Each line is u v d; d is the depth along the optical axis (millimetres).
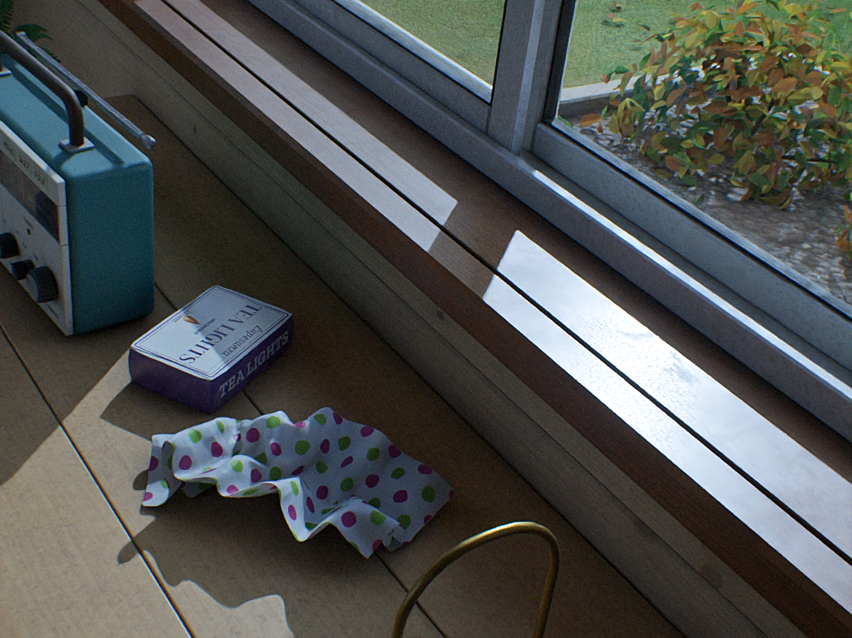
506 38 1032
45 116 1067
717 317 878
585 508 918
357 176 1054
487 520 929
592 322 895
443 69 1129
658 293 924
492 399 992
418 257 960
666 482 770
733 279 913
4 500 894
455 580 872
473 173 1081
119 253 1043
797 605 698
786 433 805
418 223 994
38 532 870
